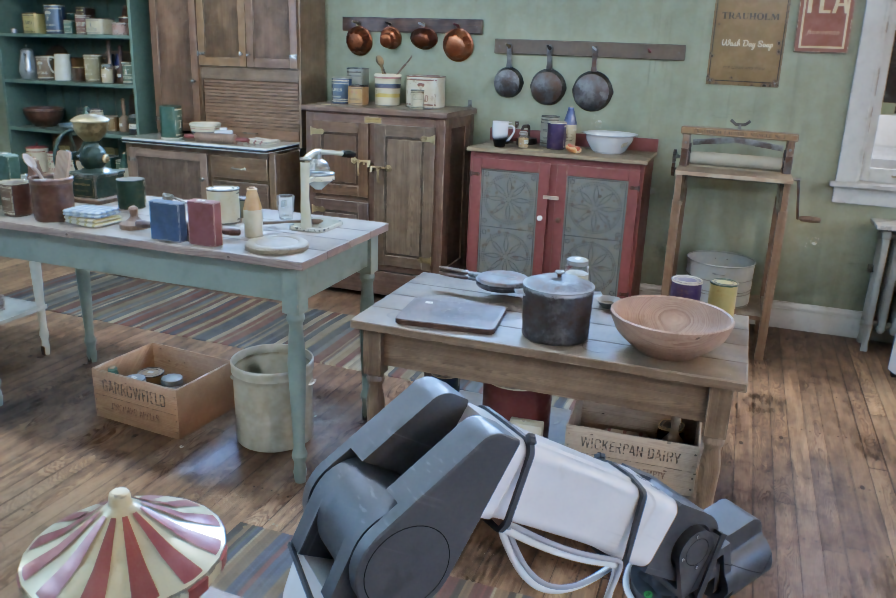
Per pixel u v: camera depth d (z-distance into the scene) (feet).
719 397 6.658
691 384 6.798
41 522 7.687
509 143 14.364
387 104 14.532
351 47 15.224
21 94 17.726
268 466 8.888
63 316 13.387
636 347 6.934
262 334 12.846
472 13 14.475
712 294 7.658
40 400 10.272
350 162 14.295
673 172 12.808
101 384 9.724
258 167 14.557
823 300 13.706
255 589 6.848
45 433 9.423
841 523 8.133
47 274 15.711
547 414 8.054
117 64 16.861
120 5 16.971
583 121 14.315
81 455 8.960
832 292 13.617
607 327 7.673
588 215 13.310
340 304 14.506
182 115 16.020
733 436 9.959
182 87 15.834
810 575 7.291
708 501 6.983
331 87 15.888
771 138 12.099
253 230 8.452
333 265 8.551
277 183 14.640
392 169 14.041
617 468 1.865
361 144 14.107
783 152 13.274
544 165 13.314
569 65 14.124
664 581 1.966
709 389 6.680
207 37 15.311
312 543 1.573
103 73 16.318
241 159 14.640
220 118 15.792
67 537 2.248
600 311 8.143
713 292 7.642
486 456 1.453
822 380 11.795
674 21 13.305
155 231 8.272
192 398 9.489
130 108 17.481
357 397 10.713
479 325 7.431
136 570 2.162
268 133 15.486
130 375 9.807
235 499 8.221
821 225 13.381
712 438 6.801
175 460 8.937
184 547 2.283
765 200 13.590
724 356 7.030
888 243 12.449
